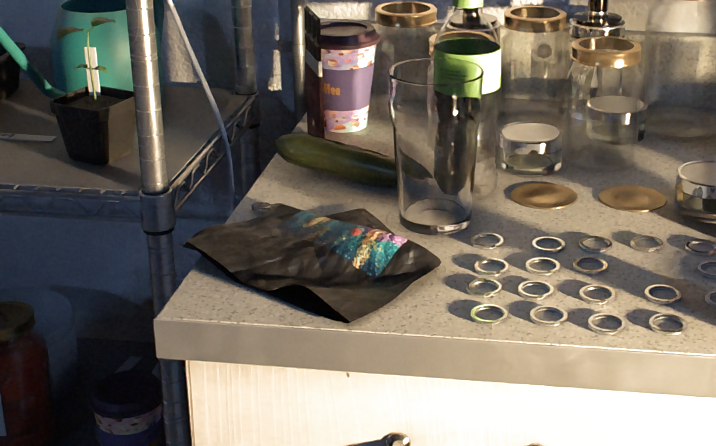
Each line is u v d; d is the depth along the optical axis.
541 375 0.901
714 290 0.972
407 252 0.996
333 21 1.349
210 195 1.580
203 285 0.981
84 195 1.172
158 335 0.932
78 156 1.239
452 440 0.963
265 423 0.980
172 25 1.501
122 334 1.676
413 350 0.908
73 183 1.187
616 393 0.929
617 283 0.990
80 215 1.181
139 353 1.609
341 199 1.156
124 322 1.669
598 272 1.005
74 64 1.327
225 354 0.930
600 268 1.016
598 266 1.020
